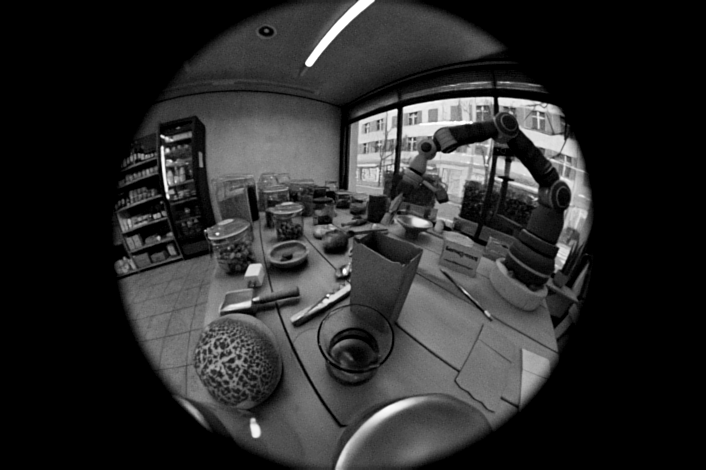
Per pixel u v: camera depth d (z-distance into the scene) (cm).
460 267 28.9
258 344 9.1
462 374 9.0
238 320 10.3
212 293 17.9
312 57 72.9
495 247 87.8
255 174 186.1
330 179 280.2
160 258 85.6
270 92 138.1
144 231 70.6
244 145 155.7
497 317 15.3
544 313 10.8
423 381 9.7
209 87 68.5
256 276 21.7
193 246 120.6
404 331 17.0
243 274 24.8
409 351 13.7
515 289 16.3
